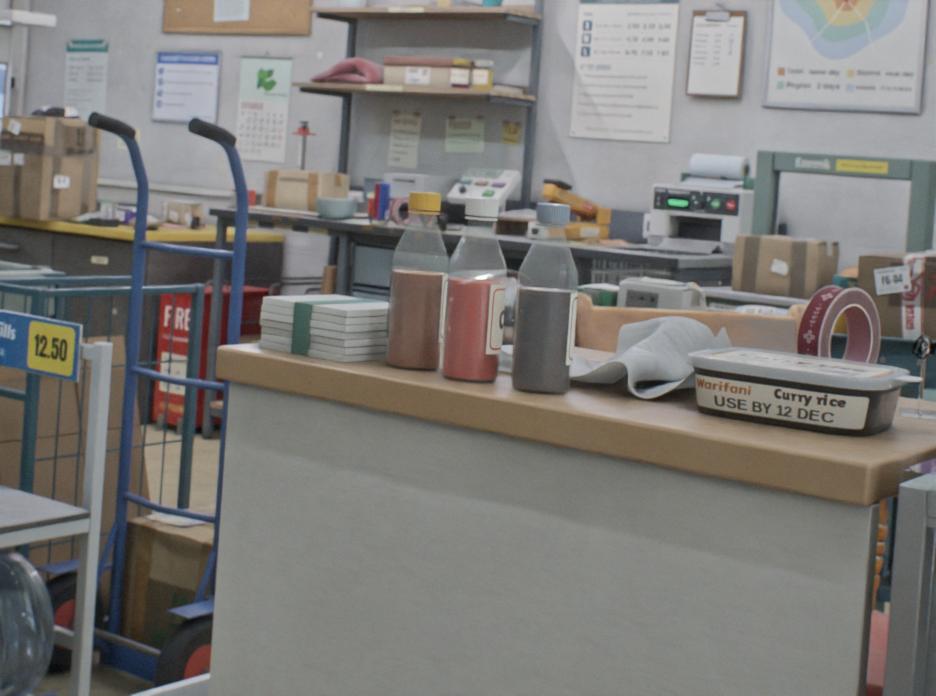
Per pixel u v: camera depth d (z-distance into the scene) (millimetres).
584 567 1302
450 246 5242
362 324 1506
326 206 5548
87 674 2751
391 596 1422
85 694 2751
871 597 1170
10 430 3322
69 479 3417
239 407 1540
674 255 5132
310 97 6610
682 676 1246
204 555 3168
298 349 1521
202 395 5969
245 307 6124
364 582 1441
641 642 1269
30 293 3190
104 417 2741
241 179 3073
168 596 3216
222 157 6908
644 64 5655
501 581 1351
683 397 1424
